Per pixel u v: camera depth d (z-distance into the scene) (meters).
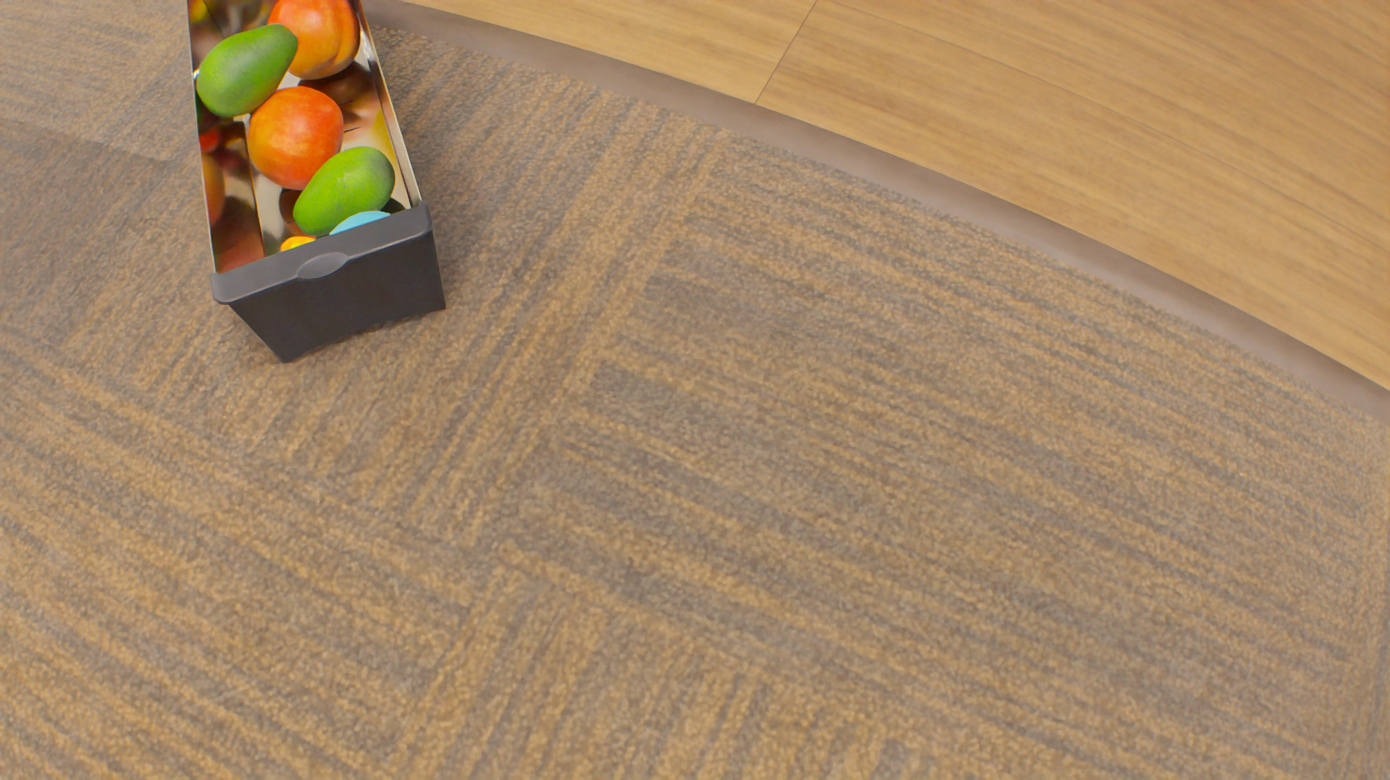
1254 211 0.707
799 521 0.584
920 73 0.747
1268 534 0.589
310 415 0.605
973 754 0.530
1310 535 0.590
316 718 0.529
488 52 0.742
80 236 0.665
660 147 0.701
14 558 0.560
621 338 0.632
